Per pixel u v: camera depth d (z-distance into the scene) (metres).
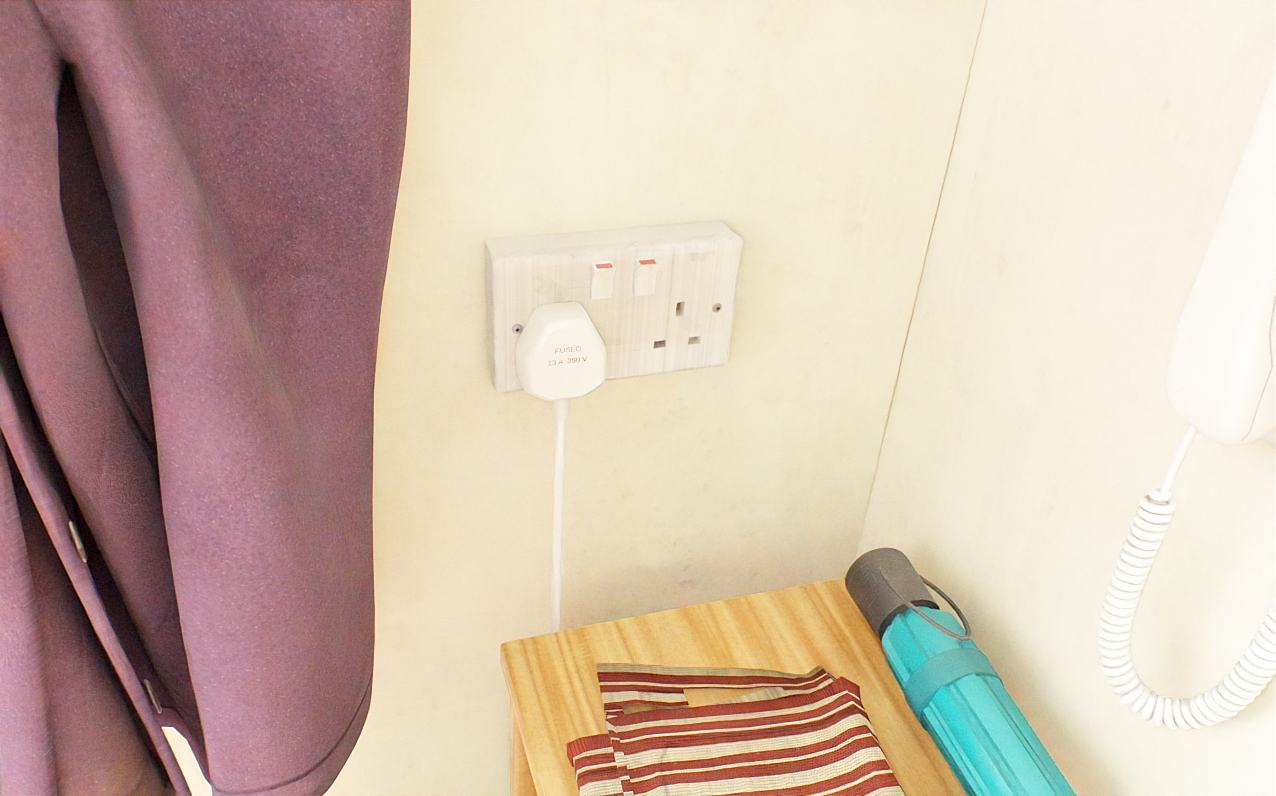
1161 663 0.547
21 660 0.441
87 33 0.359
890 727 0.628
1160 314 0.519
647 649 0.667
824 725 0.593
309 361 0.526
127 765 0.512
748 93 0.594
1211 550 0.507
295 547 0.474
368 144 0.478
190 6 0.426
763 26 0.576
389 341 0.608
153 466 0.479
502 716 0.809
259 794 0.519
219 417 0.429
